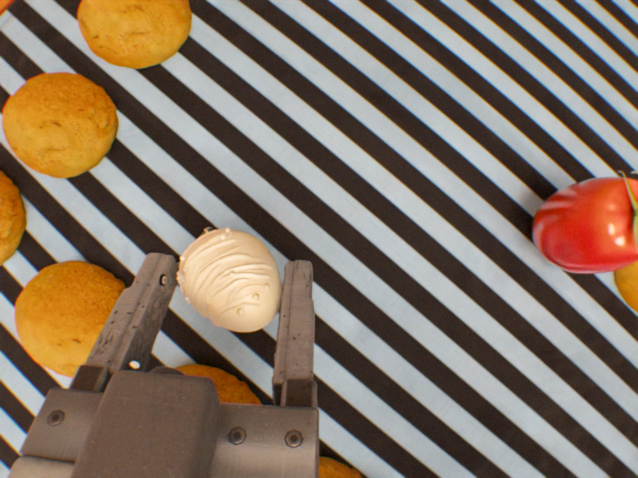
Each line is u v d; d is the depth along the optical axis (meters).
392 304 0.237
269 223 0.240
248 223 0.239
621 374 0.237
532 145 0.251
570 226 0.190
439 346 0.235
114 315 0.130
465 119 0.252
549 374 0.235
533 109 0.254
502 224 0.245
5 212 0.220
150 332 0.137
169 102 0.246
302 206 0.241
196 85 0.248
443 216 0.244
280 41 0.253
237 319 0.140
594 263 0.187
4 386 0.222
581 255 0.189
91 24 0.225
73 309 0.204
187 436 0.076
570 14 0.265
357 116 0.249
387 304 0.237
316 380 0.230
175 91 0.247
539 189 0.248
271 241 0.238
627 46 0.264
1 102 0.242
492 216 0.245
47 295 0.205
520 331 0.238
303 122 0.247
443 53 0.256
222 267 0.144
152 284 0.143
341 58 0.253
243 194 0.241
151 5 0.227
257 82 0.249
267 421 0.097
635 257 0.174
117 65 0.244
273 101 0.248
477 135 0.251
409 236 0.242
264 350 0.231
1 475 0.216
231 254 0.146
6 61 0.246
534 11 0.263
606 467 0.229
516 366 0.235
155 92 0.246
